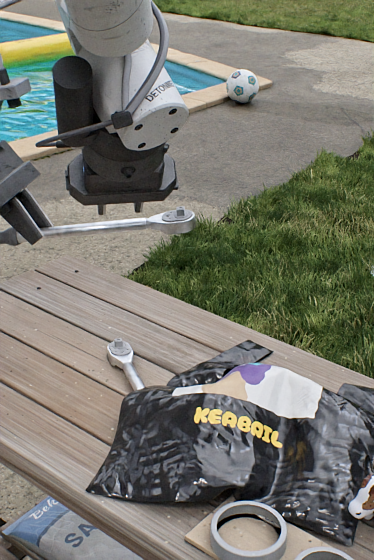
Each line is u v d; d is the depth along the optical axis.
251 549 0.792
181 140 4.542
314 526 0.815
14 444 0.944
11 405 1.014
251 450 0.875
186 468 0.852
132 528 0.828
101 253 3.156
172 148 4.404
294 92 5.615
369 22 8.400
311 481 0.842
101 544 1.304
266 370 0.940
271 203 3.618
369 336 2.552
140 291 1.299
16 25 8.181
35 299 1.268
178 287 2.862
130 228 0.999
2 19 8.263
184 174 4.017
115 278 1.340
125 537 0.904
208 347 1.154
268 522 0.825
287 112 5.126
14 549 1.432
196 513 0.845
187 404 0.906
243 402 0.907
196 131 4.709
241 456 0.862
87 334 1.174
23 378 1.068
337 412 0.901
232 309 2.729
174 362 1.108
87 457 0.925
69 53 6.908
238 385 0.918
